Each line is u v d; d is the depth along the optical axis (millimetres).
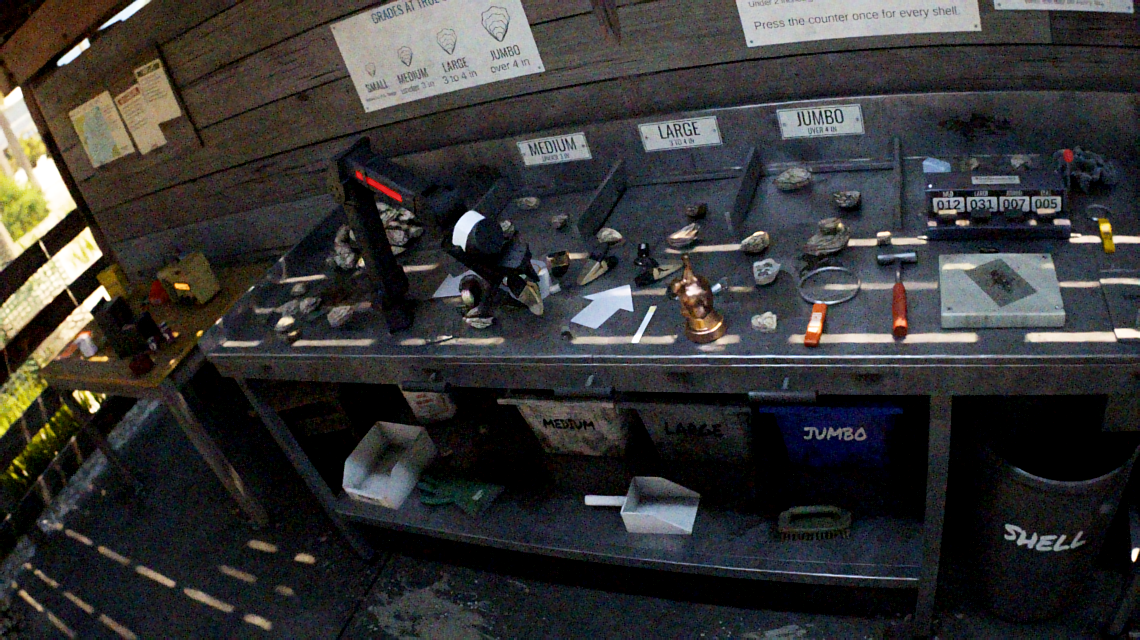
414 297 1749
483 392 2474
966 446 1975
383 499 2129
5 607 2539
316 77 2134
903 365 1076
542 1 1732
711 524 1754
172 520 2890
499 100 1973
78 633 2442
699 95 1751
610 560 1789
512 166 2033
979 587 1544
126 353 2490
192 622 2350
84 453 3344
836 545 1580
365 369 1603
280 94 2228
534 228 1882
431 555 2325
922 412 1797
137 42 2298
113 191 2941
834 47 1536
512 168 2037
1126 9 1140
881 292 1232
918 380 1083
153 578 2608
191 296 2598
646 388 1319
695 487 1866
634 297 1458
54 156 2970
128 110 2534
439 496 2100
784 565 1588
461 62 1929
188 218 2833
